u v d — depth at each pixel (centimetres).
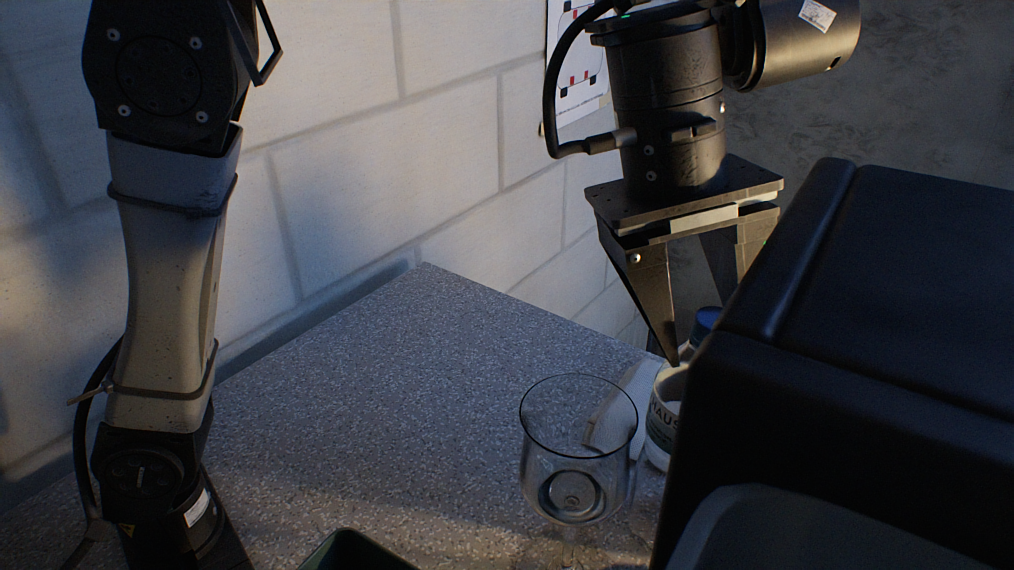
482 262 105.5
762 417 15.8
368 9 70.5
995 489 13.3
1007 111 119.4
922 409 14.6
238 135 34.6
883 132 133.5
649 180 35.9
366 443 57.9
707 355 16.6
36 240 51.2
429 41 79.6
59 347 55.2
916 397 15.0
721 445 17.0
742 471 17.0
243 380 65.6
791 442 15.7
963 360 16.1
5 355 51.9
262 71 31.4
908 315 17.8
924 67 124.2
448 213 94.0
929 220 22.8
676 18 32.0
